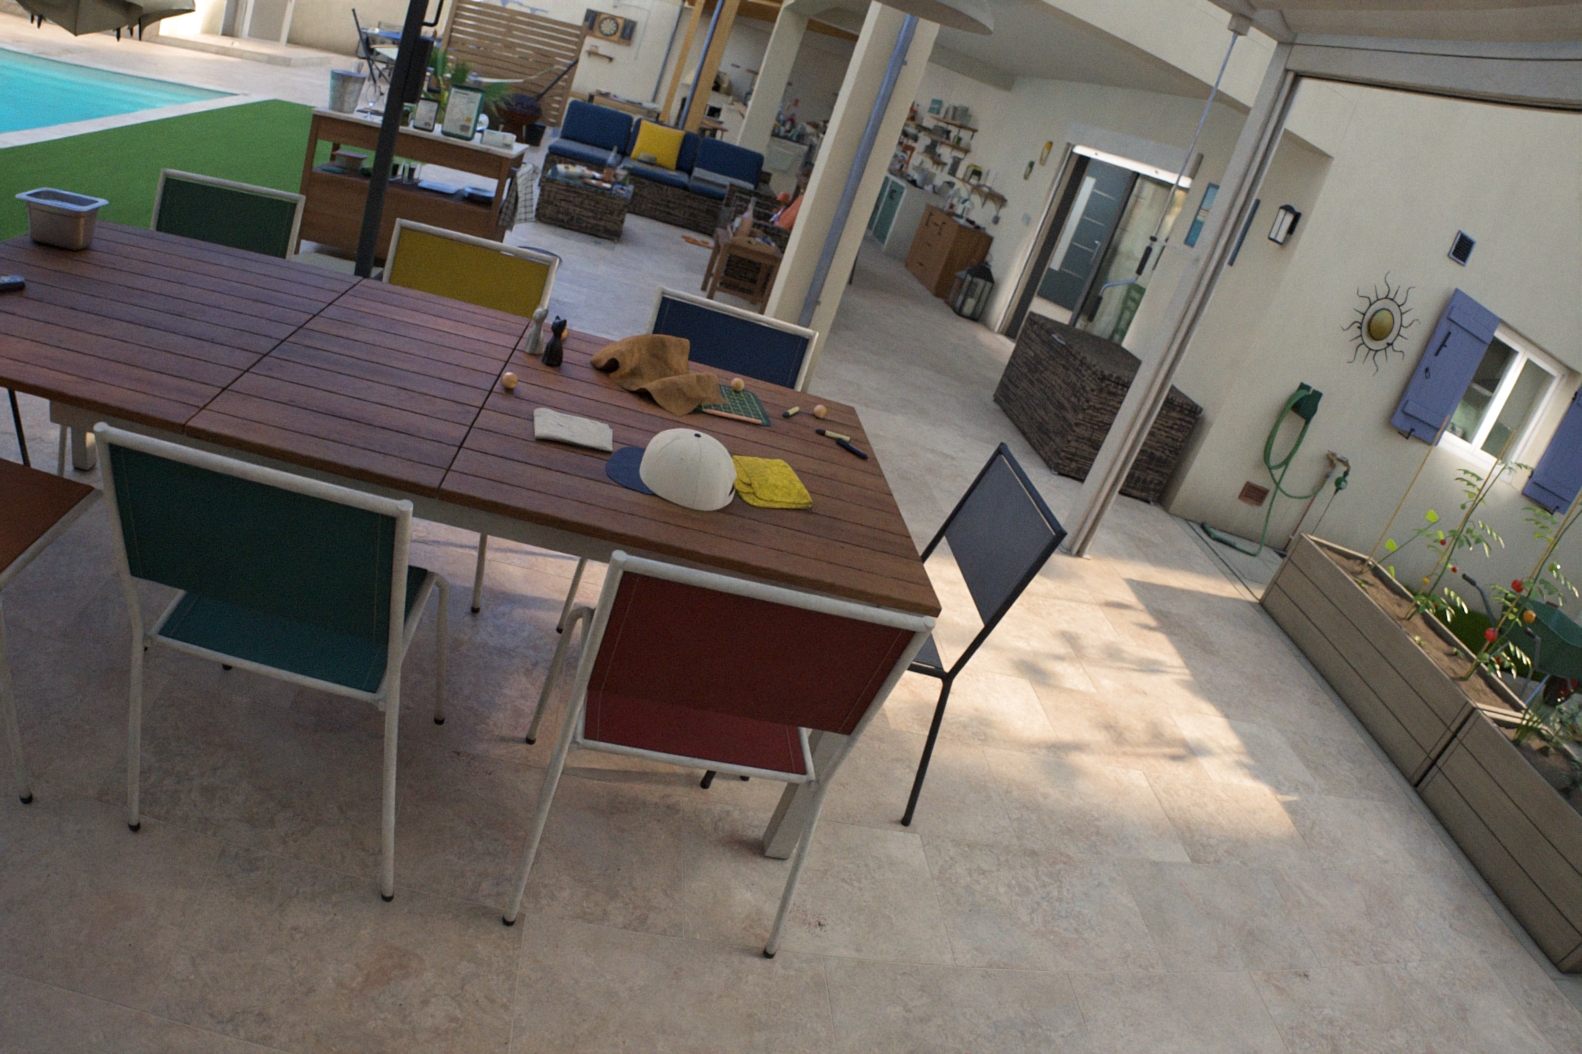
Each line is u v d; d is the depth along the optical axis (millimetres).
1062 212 8078
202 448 1405
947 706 2747
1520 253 4637
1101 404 4998
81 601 1857
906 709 2666
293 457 1385
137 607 1270
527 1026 1428
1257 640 4047
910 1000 1735
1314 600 4107
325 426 1484
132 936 1254
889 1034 1645
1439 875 2694
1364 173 4359
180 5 3230
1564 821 2500
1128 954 2014
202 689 1803
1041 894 2129
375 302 2070
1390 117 4198
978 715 2756
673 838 1944
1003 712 2815
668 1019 1537
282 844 1559
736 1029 1561
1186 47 4003
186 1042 1145
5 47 7949
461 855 1707
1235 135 5278
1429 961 2248
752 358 2647
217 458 1093
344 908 1496
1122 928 2092
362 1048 1272
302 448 1397
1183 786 2748
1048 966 1918
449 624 2322
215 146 6148
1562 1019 2143
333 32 15369
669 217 8120
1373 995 2060
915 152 12590
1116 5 3892
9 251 1670
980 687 2904
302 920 1437
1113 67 6078
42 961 1140
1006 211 8875
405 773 1837
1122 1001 1870
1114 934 2066
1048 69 7727
